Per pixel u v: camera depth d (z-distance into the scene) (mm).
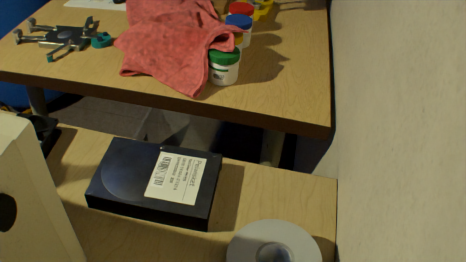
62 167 465
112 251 384
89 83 607
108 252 382
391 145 289
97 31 749
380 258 255
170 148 471
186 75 622
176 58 650
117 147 465
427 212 194
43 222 271
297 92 628
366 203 329
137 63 627
